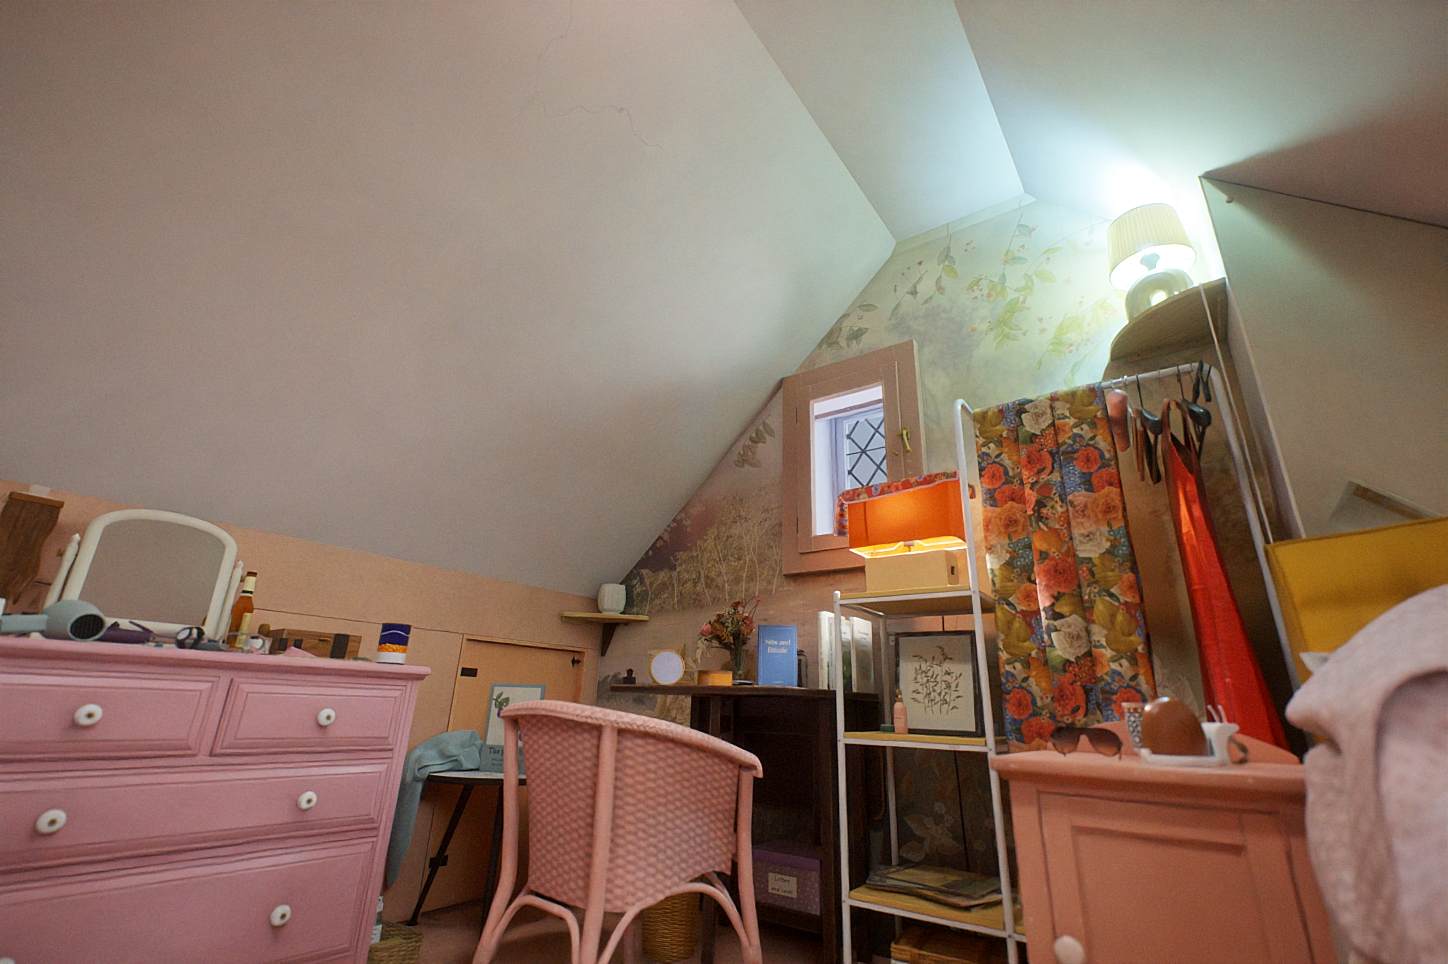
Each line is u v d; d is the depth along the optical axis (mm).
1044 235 2360
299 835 1504
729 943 2032
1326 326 1517
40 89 1245
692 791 1484
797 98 2087
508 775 1585
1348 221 1553
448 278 1849
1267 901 924
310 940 1474
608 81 1763
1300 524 1436
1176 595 1806
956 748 1623
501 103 1661
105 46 1255
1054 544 1750
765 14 1841
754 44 1911
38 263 1387
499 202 1800
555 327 2118
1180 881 991
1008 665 1745
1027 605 1782
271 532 2023
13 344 1443
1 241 1338
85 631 1275
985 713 1606
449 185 1710
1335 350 1493
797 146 2191
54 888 1180
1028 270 2356
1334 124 1401
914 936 1676
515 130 1715
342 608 2154
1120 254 1945
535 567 2733
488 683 2571
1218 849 976
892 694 2183
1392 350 1434
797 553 2515
